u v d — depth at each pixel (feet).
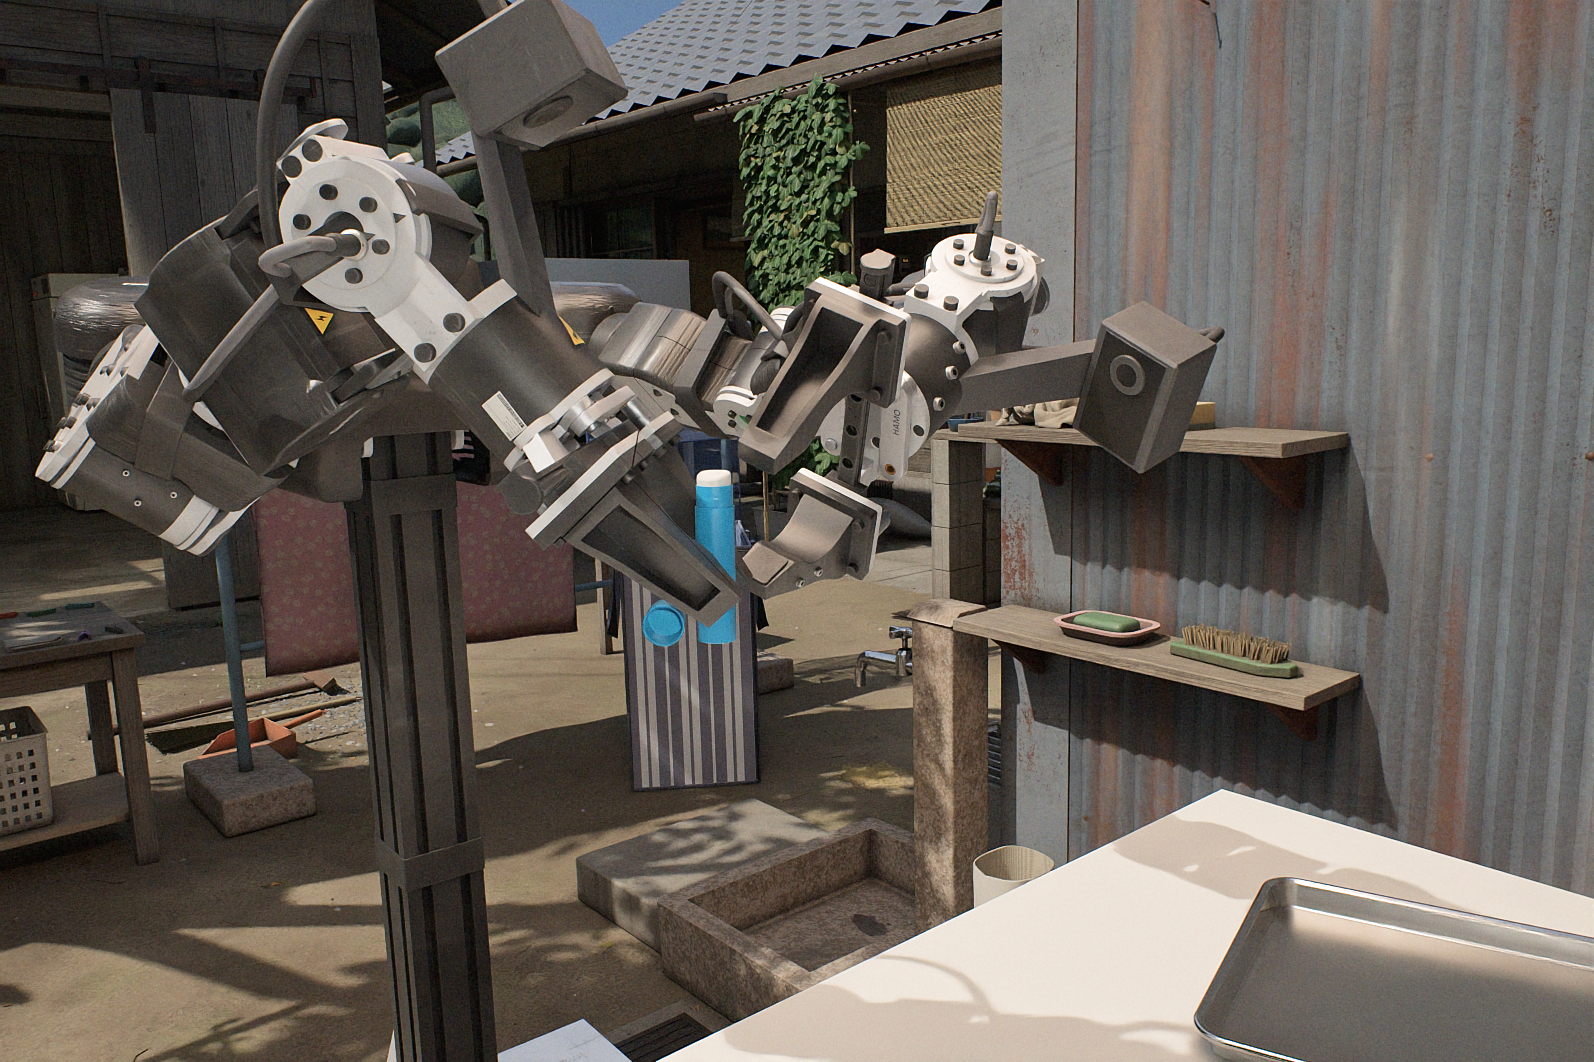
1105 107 5.597
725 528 1.581
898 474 1.870
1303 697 4.712
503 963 7.655
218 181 17.620
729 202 32.706
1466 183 4.478
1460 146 4.465
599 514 1.431
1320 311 4.957
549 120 1.472
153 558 22.579
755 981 6.666
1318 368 4.995
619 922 8.045
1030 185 5.942
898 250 25.495
